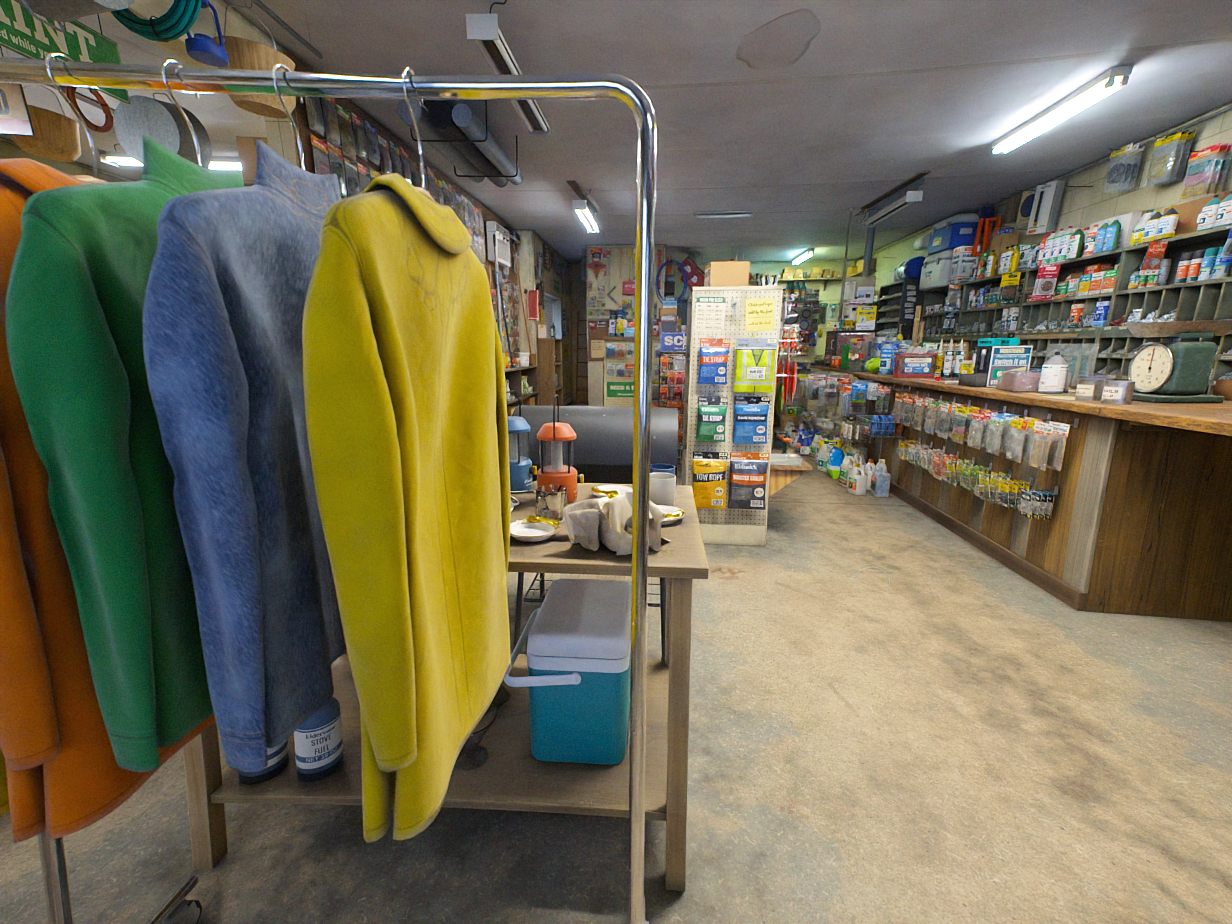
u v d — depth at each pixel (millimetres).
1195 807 1689
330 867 1435
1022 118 4508
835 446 5470
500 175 4874
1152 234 4600
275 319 748
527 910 1323
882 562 3339
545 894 1356
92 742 777
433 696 748
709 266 3367
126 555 660
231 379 618
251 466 669
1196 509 2678
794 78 3699
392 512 625
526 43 3288
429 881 1392
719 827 1531
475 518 915
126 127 3596
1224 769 1840
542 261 9164
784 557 3386
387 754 685
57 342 602
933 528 3968
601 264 9560
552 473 1604
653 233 755
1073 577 2845
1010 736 1919
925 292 8110
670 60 3454
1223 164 4444
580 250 10146
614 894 1356
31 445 691
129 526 658
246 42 2627
